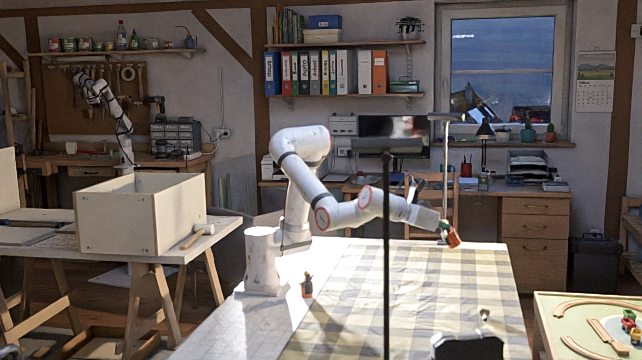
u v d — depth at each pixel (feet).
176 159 16.089
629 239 15.671
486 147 16.023
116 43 17.693
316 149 7.663
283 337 6.739
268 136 17.209
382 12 15.989
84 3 17.611
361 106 16.524
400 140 5.118
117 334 12.500
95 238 9.556
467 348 5.864
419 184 6.769
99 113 18.100
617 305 9.226
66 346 11.750
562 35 15.725
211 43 17.099
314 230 13.338
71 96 18.197
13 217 11.818
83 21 17.791
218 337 6.773
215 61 17.164
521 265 14.036
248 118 17.247
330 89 15.590
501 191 13.846
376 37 16.130
